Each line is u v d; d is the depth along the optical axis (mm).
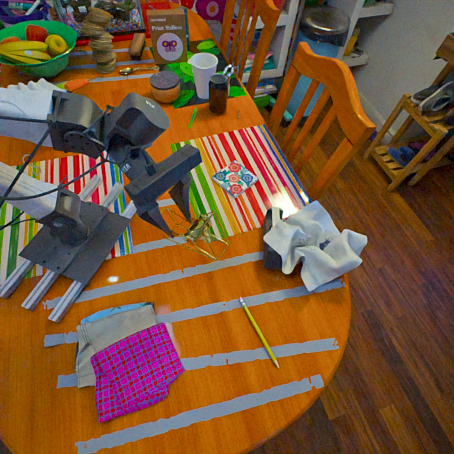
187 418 537
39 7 1157
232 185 815
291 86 878
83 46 1162
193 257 706
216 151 893
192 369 580
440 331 1374
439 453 1130
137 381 549
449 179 1882
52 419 527
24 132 389
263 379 576
